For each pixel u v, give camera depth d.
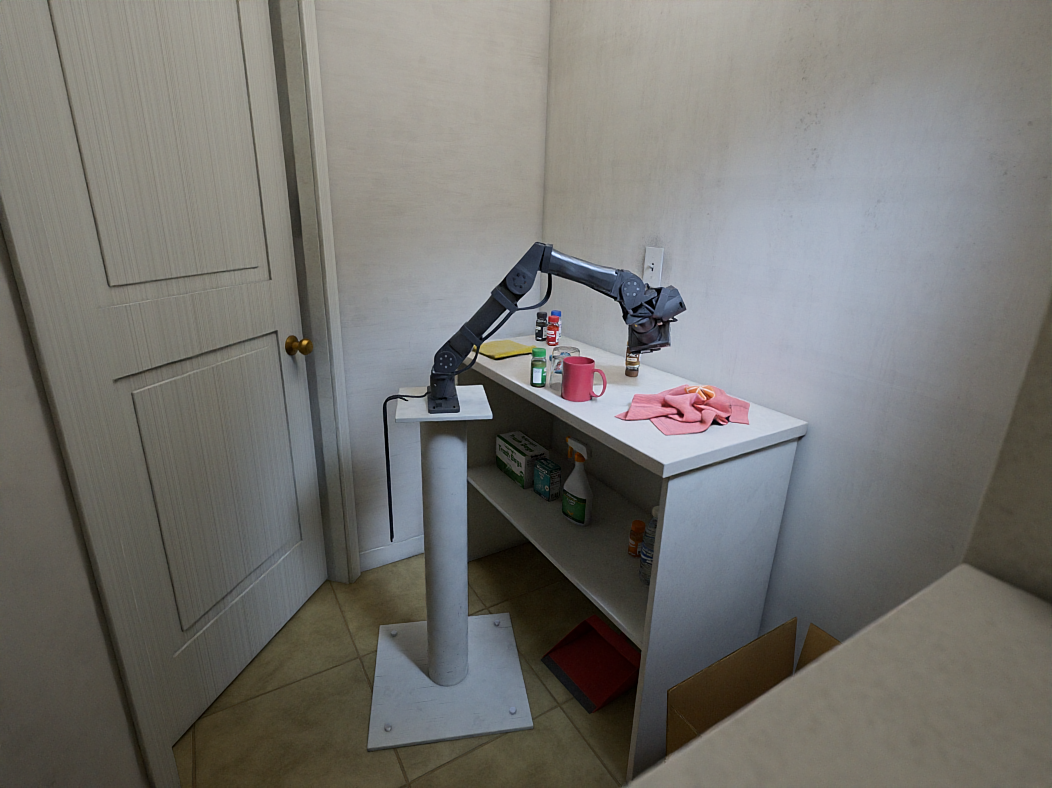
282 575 1.766
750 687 1.187
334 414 1.815
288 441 1.739
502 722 1.479
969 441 0.986
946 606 0.199
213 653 1.500
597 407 1.310
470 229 1.930
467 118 1.813
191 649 1.421
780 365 1.292
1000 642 0.182
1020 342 0.905
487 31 1.766
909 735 0.149
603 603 1.352
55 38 0.976
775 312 1.284
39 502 0.942
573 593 2.003
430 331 1.962
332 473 1.885
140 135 1.146
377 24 1.598
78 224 1.047
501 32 1.790
